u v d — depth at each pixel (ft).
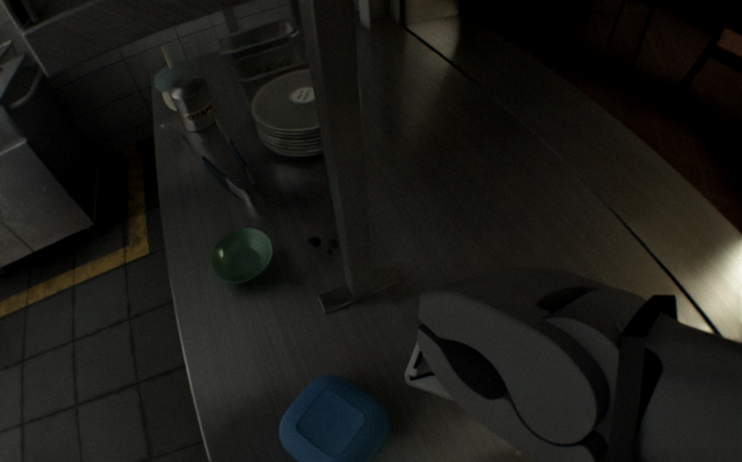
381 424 1.107
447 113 2.138
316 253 1.639
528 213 1.677
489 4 8.868
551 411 0.465
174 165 2.064
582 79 6.619
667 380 0.370
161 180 2.000
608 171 1.781
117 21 0.541
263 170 1.967
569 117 2.051
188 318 1.497
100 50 0.562
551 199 1.715
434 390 1.226
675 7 8.677
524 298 0.576
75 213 5.035
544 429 0.477
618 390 0.401
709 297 1.318
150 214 5.983
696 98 6.223
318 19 0.617
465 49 2.561
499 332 0.535
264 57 2.343
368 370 1.329
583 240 1.567
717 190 4.781
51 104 4.863
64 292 5.191
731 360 0.337
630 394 0.388
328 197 1.820
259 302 1.521
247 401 1.287
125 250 5.580
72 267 5.466
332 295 1.495
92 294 5.138
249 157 2.038
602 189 1.713
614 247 1.530
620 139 1.922
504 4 8.866
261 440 1.204
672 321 0.438
